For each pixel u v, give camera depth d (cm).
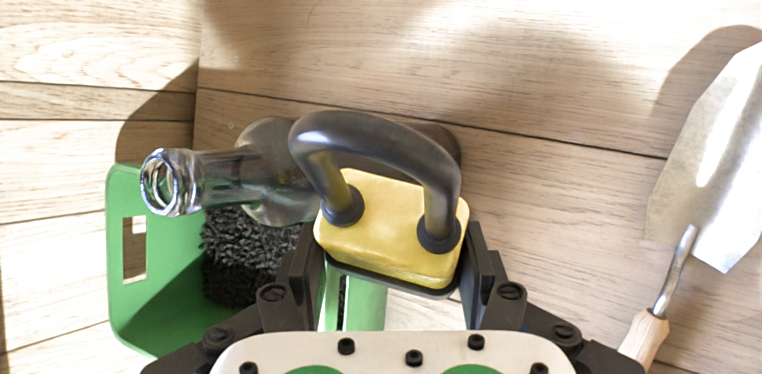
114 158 53.0
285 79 51.7
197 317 54.5
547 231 40.1
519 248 41.4
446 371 12.3
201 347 15.6
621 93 36.3
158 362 14.8
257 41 53.1
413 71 44.5
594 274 38.5
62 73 46.0
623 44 35.9
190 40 58.5
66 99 46.9
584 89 37.6
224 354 13.3
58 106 46.3
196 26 58.8
